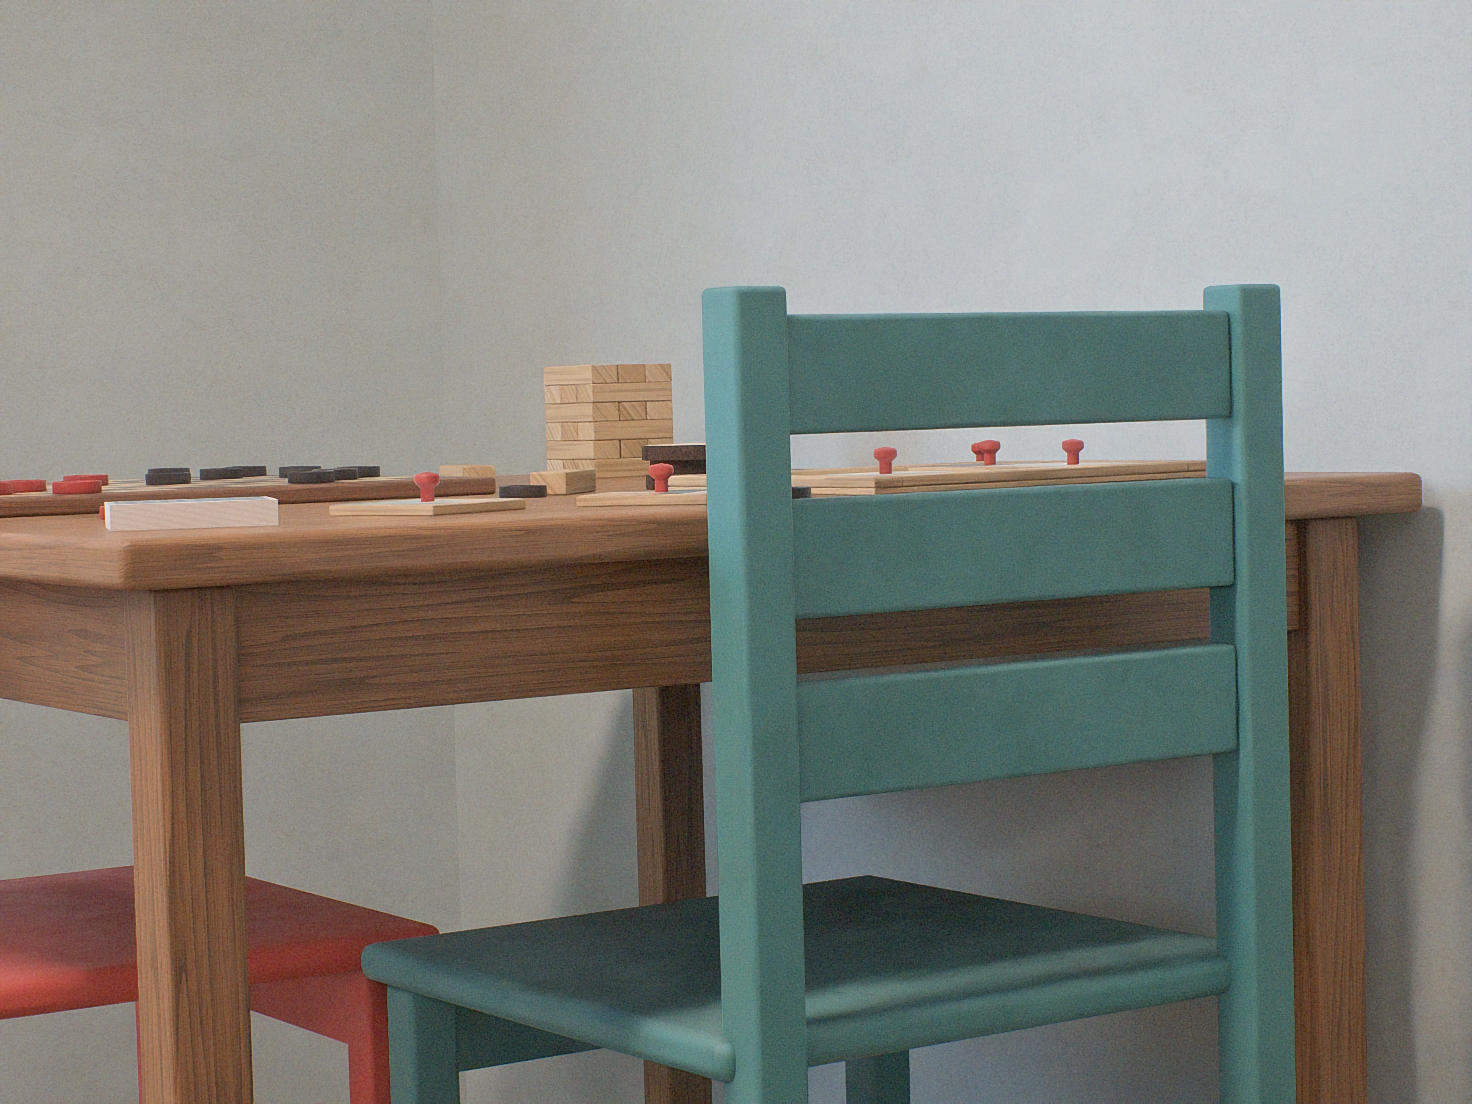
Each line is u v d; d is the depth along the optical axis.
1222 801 1.896
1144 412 1.831
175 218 3.014
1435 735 2.062
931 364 1.740
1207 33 2.210
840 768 1.711
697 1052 1.704
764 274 2.687
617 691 2.925
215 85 3.033
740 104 2.705
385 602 1.661
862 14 2.550
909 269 2.515
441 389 3.178
